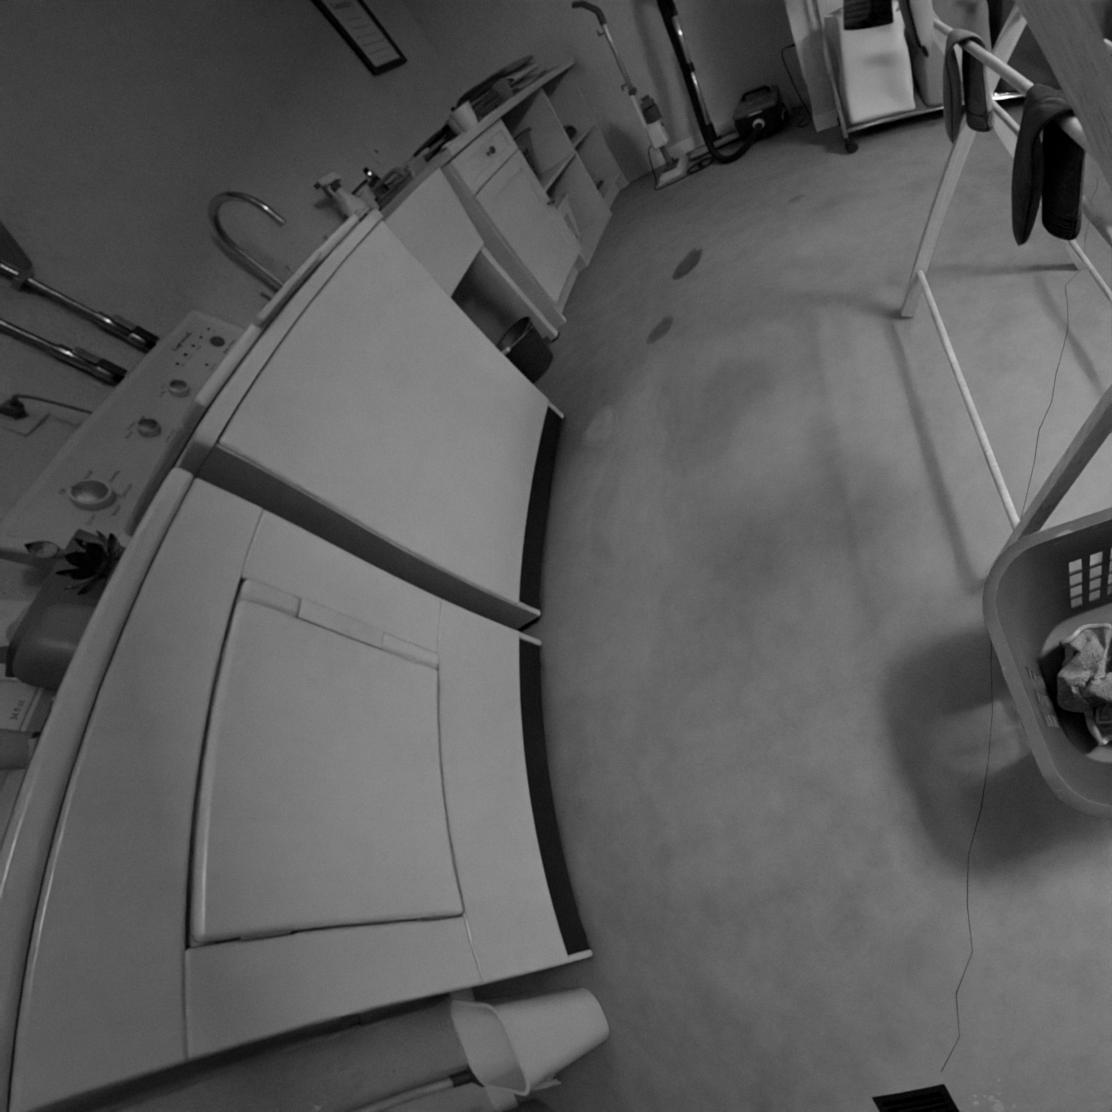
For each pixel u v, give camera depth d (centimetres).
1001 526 98.2
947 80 48.2
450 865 37.4
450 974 27.4
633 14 76.6
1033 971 73.4
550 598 88.6
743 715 84.2
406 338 38.6
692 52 115.2
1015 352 112.8
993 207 134.1
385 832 26.2
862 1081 64.0
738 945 70.5
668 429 104.1
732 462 101.2
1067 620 92.4
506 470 77.3
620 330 117.3
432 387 49.5
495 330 100.0
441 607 52.6
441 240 48.5
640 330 116.7
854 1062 65.3
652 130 128.4
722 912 72.2
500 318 98.1
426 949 25.3
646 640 87.3
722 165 154.4
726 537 95.3
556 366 113.4
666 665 86.0
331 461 24.1
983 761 84.4
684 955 68.3
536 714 75.6
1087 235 129.9
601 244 138.4
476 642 61.3
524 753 67.7
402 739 35.6
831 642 89.5
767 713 84.7
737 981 68.1
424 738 40.9
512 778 61.8
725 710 84.2
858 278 121.5
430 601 49.6
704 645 87.9
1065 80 20.5
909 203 134.9
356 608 30.3
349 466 28.5
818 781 81.5
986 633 91.5
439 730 46.0
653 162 159.1
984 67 47.5
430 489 51.3
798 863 76.7
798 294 119.5
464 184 49.6
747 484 99.4
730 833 77.2
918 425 105.2
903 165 144.7
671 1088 56.7
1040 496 73.4
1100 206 135.9
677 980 66.3
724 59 129.1
